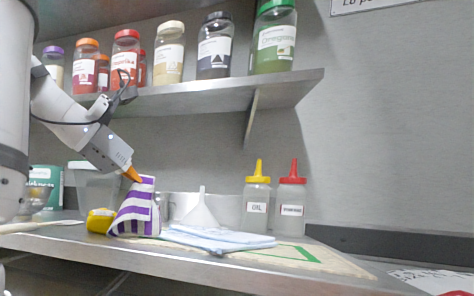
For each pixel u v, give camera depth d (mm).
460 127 709
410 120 749
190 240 529
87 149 541
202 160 980
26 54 252
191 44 986
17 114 237
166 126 1031
